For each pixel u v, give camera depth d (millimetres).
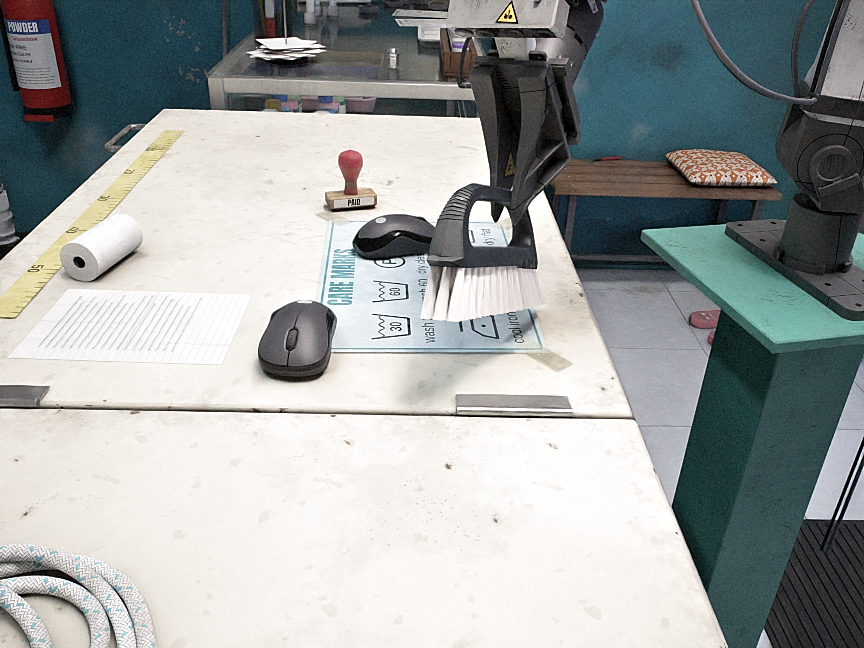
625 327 2563
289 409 607
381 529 497
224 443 566
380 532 494
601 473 551
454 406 615
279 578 460
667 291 2801
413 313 740
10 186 2749
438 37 1711
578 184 2476
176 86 2587
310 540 486
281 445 566
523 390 637
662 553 487
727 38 2538
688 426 2106
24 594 443
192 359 660
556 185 2461
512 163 674
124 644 406
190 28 2497
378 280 798
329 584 457
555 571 471
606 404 624
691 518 919
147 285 774
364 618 437
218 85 1366
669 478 1919
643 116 2660
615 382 652
